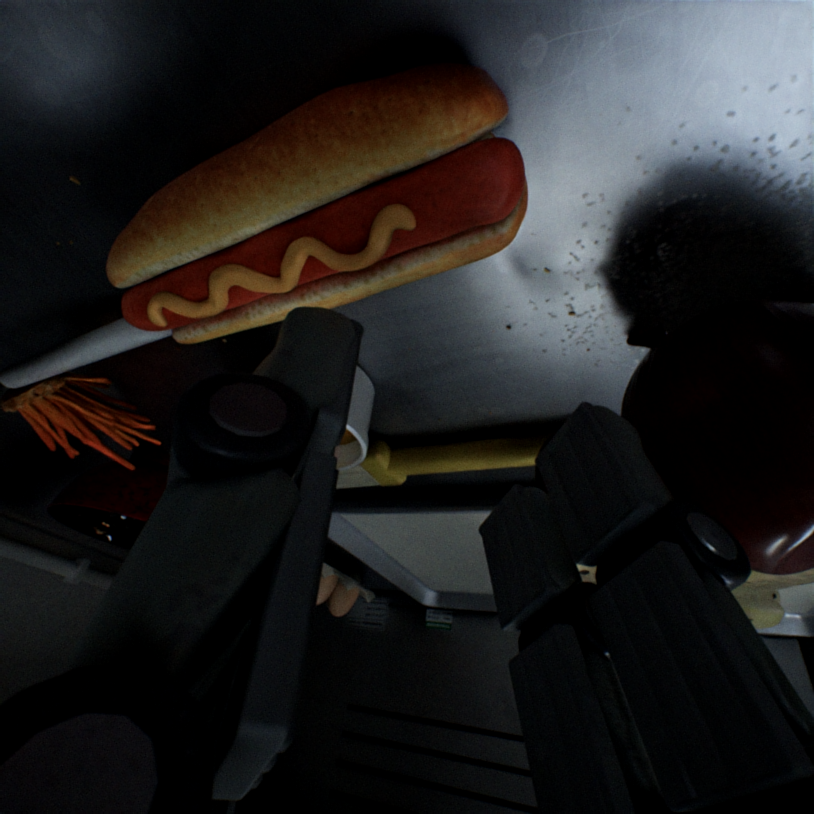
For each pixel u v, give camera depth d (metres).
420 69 0.105
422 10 0.115
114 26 0.128
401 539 0.455
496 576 0.103
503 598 0.098
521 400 0.242
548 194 0.149
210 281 0.137
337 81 0.131
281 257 0.129
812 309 0.129
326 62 0.127
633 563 0.070
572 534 0.083
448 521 0.395
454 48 0.120
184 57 0.132
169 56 0.132
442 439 0.287
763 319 0.129
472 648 0.593
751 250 0.154
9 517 0.388
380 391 0.254
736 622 0.058
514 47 0.118
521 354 0.213
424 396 0.252
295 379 0.059
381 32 0.120
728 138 0.128
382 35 0.120
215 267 0.139
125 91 0.142
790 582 0.309
